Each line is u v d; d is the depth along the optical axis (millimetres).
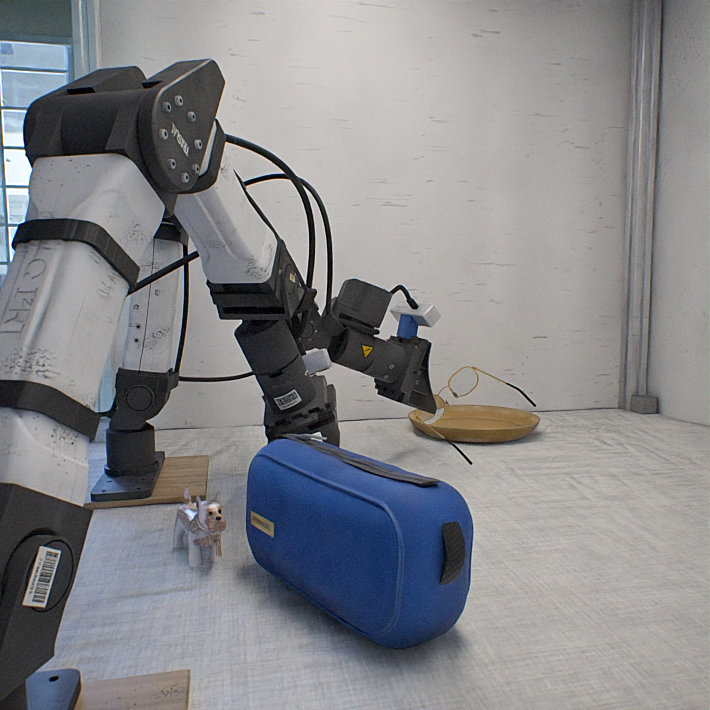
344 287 853
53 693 362
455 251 1271
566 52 1282
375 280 1248
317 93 1182
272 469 518
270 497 510
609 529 662
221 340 1185
